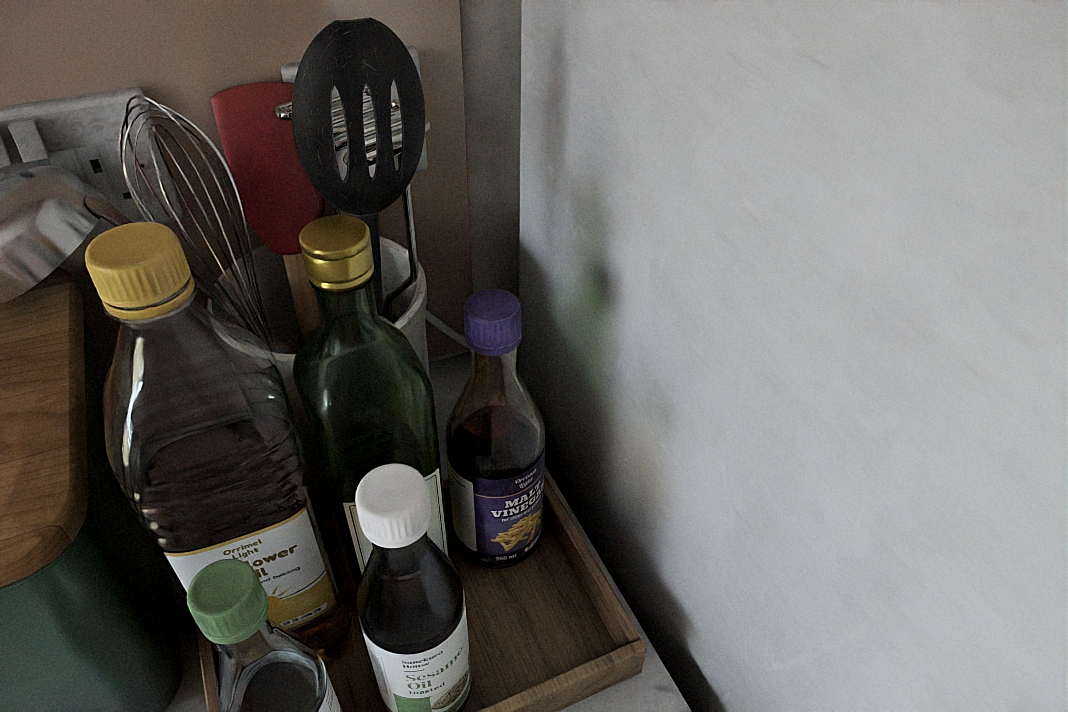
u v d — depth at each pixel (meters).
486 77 0.515
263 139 0.450
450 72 0.497
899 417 0.256
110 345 0.517
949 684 0.268
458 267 0.605
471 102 0.523
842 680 0.329
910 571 0.271
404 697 0.386
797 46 0.252
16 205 0.370
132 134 0.429
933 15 0.203
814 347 0.287
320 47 0.327
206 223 0.491
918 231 0.228
